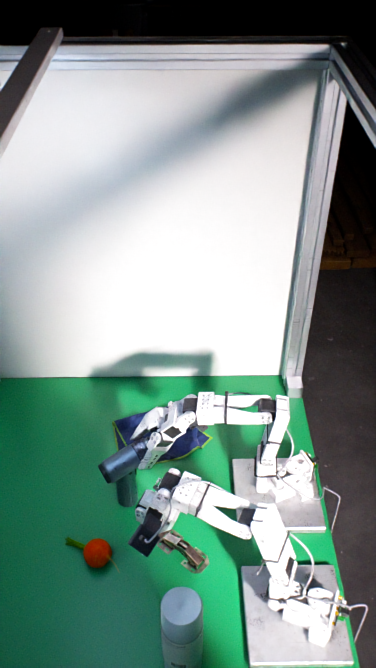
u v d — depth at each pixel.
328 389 2.560
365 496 2.159
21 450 1.339
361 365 2.671
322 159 1.109
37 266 1.298
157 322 1.403
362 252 3.079
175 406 1.118
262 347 1.459
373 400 2.512
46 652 1.017
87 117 1.093
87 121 1.098
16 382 1.499
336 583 1.091
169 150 1.135
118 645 1.026
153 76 1.049
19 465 1.308
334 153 1.102
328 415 2.450
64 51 0.983
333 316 2.931
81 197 1.195
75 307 1.371
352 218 3.316
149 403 1.446
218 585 1.106
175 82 1.056
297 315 1.345
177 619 0.863
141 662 1.005
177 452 1.334
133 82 1.055
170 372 1.507
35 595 1.091
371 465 2.262
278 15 5.204
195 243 1.267
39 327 1.407
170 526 1.006
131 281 1.327
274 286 1.342
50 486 1.268
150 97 1.072
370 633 1.799
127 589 1.100
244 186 1.185
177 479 0.956
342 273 3.205
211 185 1.183
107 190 1.186
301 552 1.155
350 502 2.141
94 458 1.323
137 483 1.274
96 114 1.090
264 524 0.900
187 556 1.133
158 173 1.165
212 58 1.002
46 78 1.048
